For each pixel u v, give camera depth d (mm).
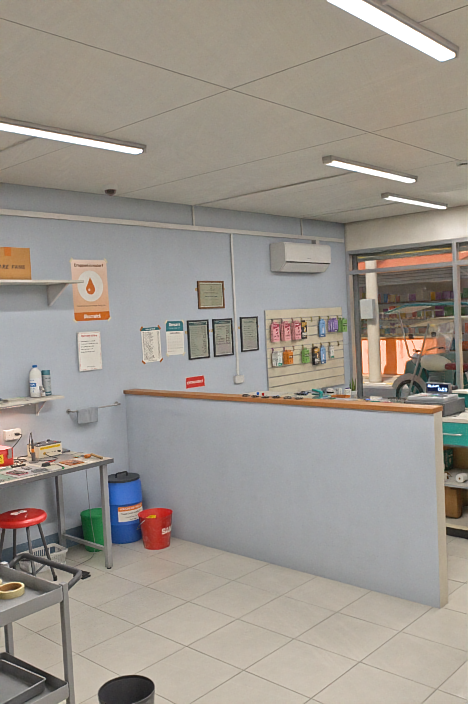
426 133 4091
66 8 2240
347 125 3834
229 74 2929
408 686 3124
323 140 4141
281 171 4986
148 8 2270
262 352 7017
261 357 7005
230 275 6664
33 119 3430
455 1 2331
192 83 3017
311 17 2402
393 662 3342
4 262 4626
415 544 3983
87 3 2213
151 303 5922
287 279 7325
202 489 5156
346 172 5138
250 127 3775
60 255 5250
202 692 3158
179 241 6166
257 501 4790
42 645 3699
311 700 3051
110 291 5599
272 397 4649
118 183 5131
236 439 4884
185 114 3475
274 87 3124
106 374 5568
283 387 7240
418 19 2463
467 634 3589
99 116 3434
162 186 5328
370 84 3149
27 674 2429
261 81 3035
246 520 4874
